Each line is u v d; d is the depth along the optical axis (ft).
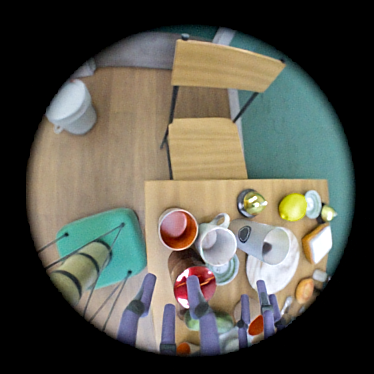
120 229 2.547
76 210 3.071
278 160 2.634
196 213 1.240
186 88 3.897
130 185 3.400
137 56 3.226
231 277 1.211
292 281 1.463
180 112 3.809
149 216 1.146
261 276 1.335
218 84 1.581
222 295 1.253
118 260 2.698
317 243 1.479
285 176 2.494
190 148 2.246
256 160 3.254
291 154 2.341
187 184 1.237
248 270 1.257
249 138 3.457
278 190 1.468
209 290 0.829
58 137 3.037
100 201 3.216
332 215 1.438
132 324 0.290
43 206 2.874
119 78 3.463
